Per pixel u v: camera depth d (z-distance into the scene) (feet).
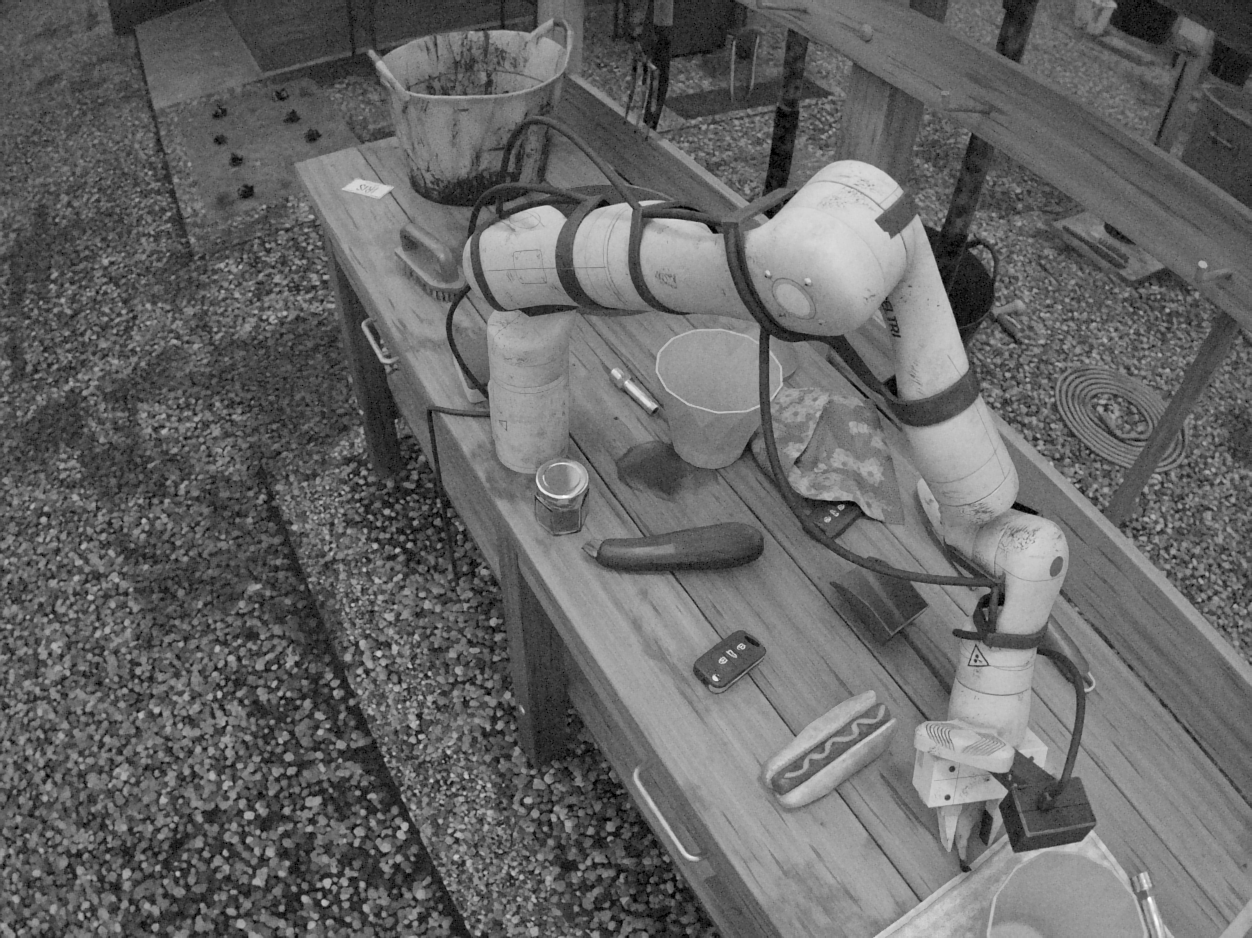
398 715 5.821
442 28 13.986
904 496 3.598
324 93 12.381
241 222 9.823
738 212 1.877
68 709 5.532
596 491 3.521
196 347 8.224
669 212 2.035
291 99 12.216
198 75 13.062
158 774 5.314
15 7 17.258
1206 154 10.291
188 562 6.501
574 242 2.411
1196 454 8.048
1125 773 2.769
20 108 12.537
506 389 3.249
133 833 5.020
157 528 6.702
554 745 5.504
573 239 2.412
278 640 6.116
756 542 3.193
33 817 4.966
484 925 4.909
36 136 11.685
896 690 2.985
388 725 5.764
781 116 4.397
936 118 12.879
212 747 5.500
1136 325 9.479
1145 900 2.389
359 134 11.403
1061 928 2.275
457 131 4.450
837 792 2.742
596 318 4.258
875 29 2.958
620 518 3.437
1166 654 2.890
